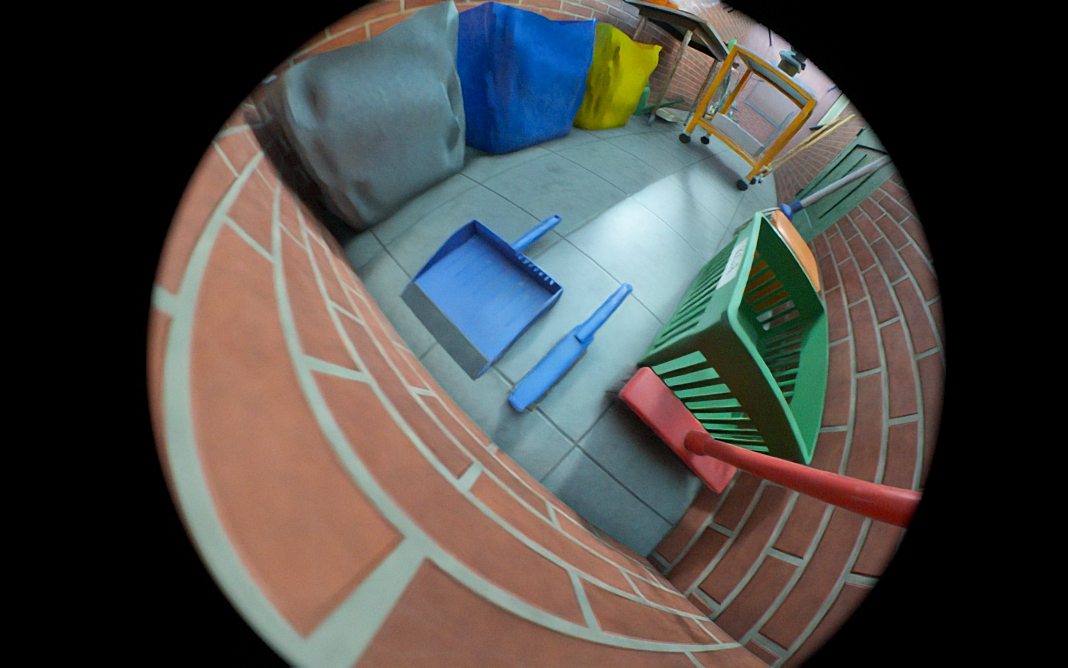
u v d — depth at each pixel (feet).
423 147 1.077
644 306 1.451
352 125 0.513
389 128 0.728
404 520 0.225
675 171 2.043
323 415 0.232
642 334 1.402
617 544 0.997
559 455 1.191
